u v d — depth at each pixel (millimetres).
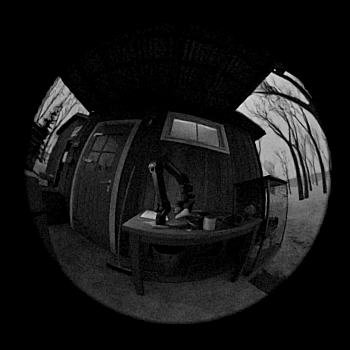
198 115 1335
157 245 595
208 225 409
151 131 1144
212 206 978
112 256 522
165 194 475
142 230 336
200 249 797
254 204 1077
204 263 531
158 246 601
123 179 910
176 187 982
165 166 526
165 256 406
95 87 553
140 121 1146
